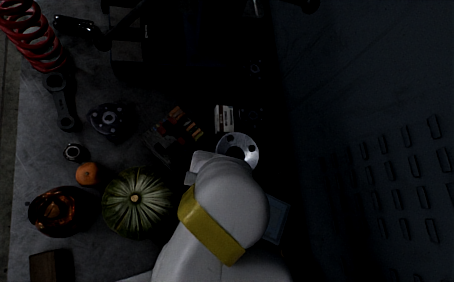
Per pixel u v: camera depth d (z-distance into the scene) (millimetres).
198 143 682
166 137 648
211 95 753
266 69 790
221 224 218
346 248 573
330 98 596
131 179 544
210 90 756
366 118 498
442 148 366
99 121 640
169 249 238
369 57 485
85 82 678
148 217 534
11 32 525
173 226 643
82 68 685
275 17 842
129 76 709
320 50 624
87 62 692
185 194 286
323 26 610
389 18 442
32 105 636
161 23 684
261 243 684
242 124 736
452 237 365
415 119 406
